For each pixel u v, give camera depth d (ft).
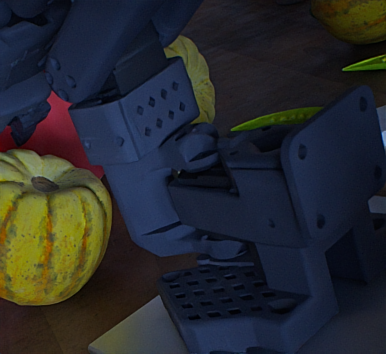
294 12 2.726
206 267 1.123
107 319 1.318
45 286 1.316
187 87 1.088
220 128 1.953
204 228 1.058
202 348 1.014
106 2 0.863
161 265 1.414
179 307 1.054
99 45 0.909
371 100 0.891
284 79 2.093
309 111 1.757
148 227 1.172
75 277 1.332
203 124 1.047
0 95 1.296
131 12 0.853
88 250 1.313
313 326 0.953
